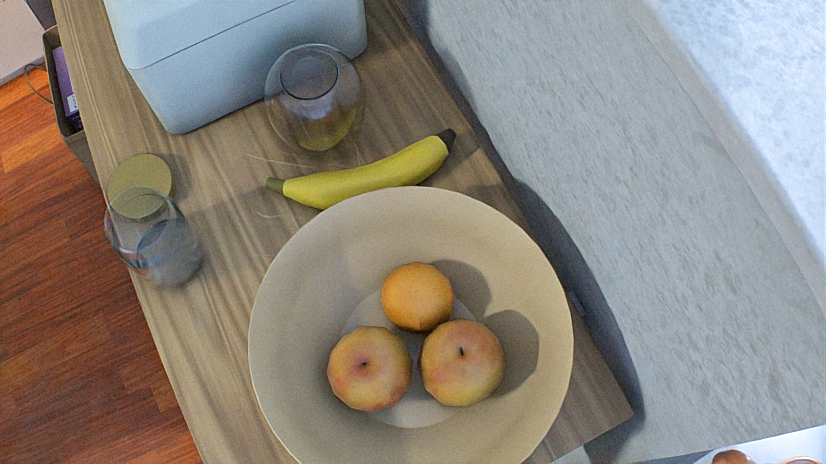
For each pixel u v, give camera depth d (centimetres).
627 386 63.1
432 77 71.7
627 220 49.0
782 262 33.3
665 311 49.2
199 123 68.9
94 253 160.1
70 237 161.5
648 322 52.8
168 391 149.3
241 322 63.2
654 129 40.2
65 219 163.1
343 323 62.4
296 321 60.1
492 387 56.1
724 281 39.7
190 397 60.9
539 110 55.4
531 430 54.5
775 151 30.2
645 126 41.1
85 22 74.9
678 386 52.1
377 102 70.7
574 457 95.0
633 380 61.0
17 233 161.9
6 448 143.7
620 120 43.7
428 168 65.9
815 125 30.6
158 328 63.0
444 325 57.0
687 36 32.2
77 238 161.4
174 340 62.6
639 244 48.8
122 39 55.8
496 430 57.1
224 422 60.2
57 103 140.9
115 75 72.3
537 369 58.0
